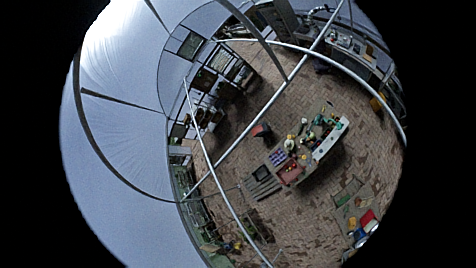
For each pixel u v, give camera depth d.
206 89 3.315
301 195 1.699
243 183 2.782
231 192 3.189
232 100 3.762
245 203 2.705
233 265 1.786
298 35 1.463
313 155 1.113
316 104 1.279
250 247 1.947
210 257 1.951
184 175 5.211
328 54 1.288
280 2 0.852
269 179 2.401
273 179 2.200
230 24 5.981
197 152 5.277
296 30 1.386
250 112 3.260
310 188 1.604
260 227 2.086
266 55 3.107
